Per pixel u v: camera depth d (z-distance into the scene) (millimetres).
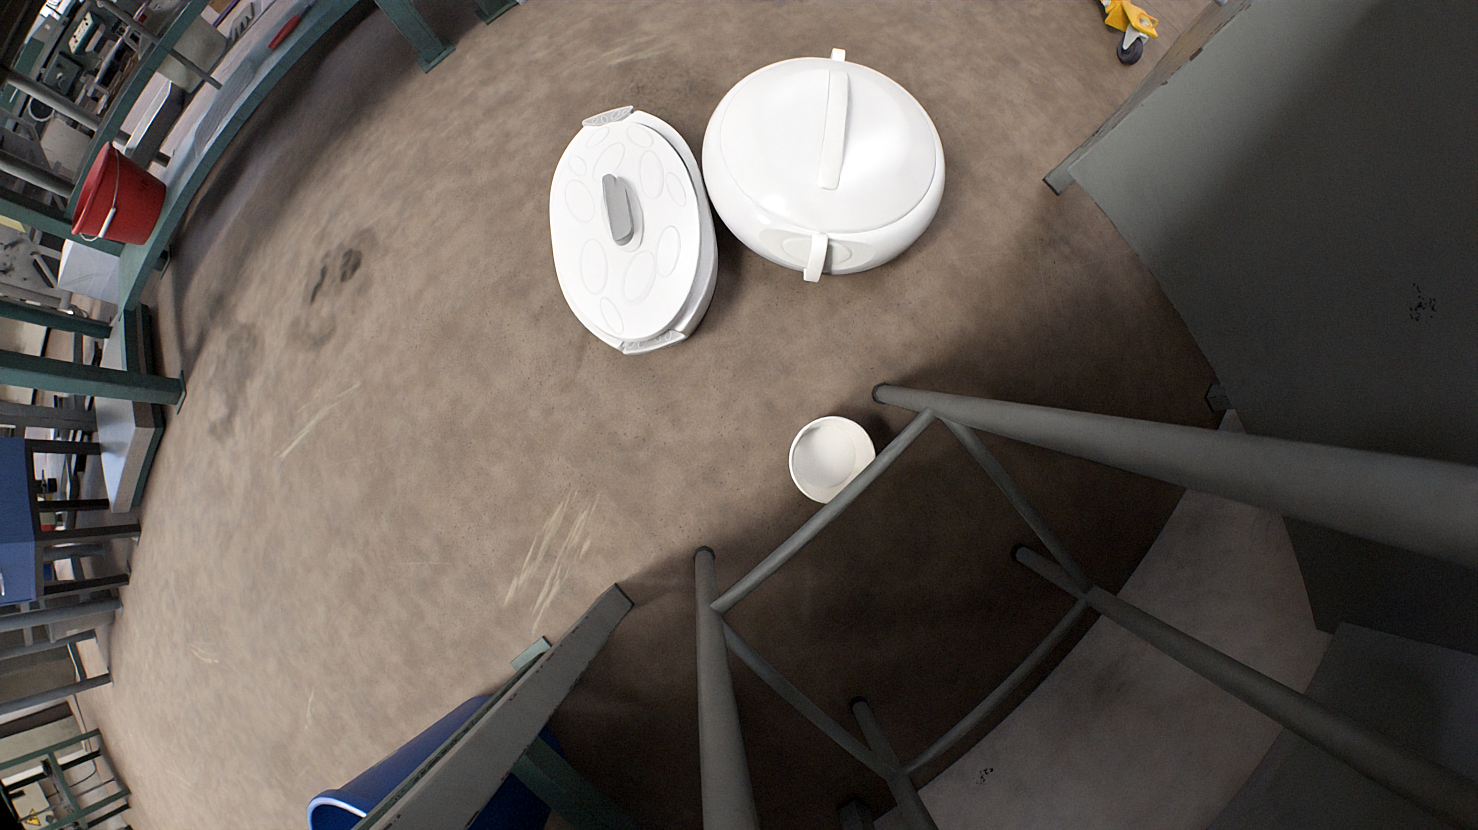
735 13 631
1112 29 651
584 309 463
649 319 459
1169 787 208
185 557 486
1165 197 181
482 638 494
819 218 430
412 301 562
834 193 422
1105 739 320
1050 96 611
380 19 671
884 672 489
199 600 473
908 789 279
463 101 614
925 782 459
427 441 533
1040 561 436
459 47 637
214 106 473
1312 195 98
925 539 515
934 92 606
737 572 511
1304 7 54
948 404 318
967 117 600
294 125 632
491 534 516
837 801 458
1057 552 334
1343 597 143
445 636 493
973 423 277
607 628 415
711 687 214
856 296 557
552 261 567
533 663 454
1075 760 328
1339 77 58
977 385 541
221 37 493
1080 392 538
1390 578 96
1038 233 572
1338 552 145
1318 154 86
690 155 517
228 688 443
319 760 436
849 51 617
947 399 324
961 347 548
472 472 527
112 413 430
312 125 627
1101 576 500
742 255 566
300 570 499
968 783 411
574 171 484
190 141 463
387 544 511
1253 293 158
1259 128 107
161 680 415
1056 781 321
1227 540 377
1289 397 161
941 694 482
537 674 281
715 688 212
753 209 443
